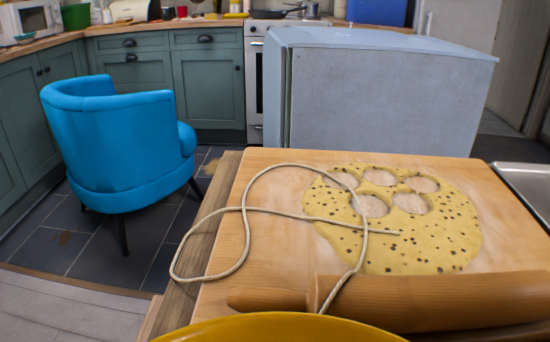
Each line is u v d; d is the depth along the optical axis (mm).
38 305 1060
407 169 529
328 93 1016
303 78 979
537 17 2324
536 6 2314
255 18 1885
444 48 1053
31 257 1283
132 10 2043
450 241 370
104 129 1059
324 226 402
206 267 376
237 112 2141
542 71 2386
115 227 1517
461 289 250
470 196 470
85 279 1210
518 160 2217
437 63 1000
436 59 992
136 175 1236
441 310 243
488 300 242
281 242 386
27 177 1509
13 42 1534
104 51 1950
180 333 170
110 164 1150
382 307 247
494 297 243
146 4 2041
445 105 1091
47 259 1284
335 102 1035
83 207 1594
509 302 240
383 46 951
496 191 482
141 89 2088
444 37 1714
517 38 2669
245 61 1933
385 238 379
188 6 2304
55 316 1030
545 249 355
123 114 1069
